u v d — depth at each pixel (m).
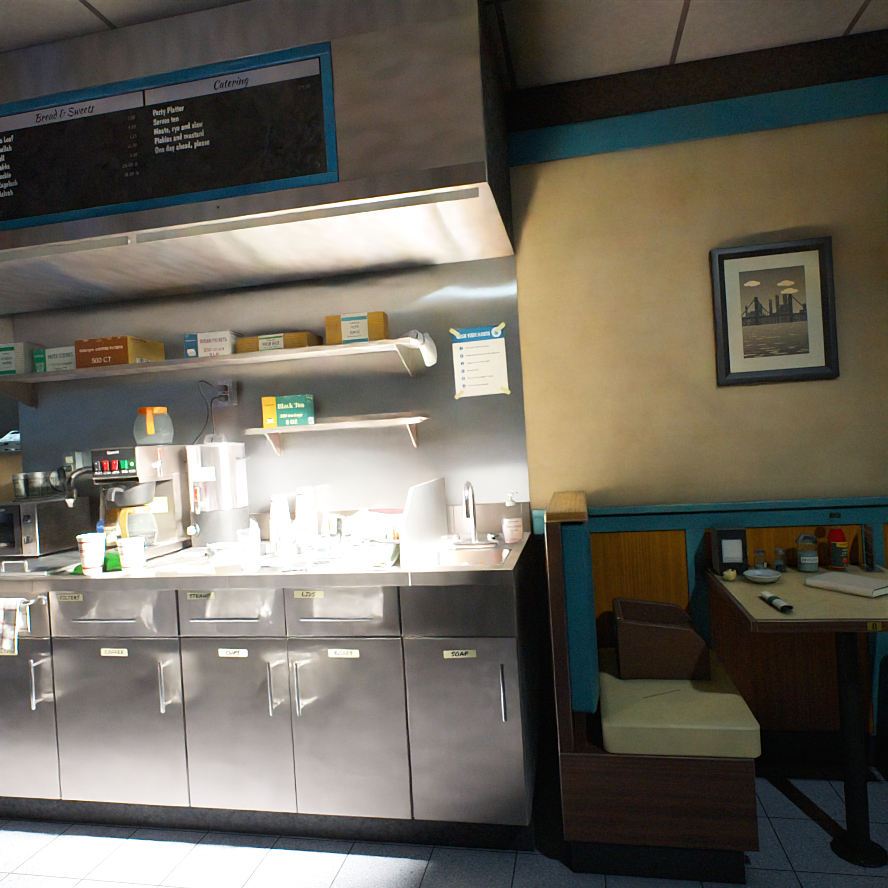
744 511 2.478
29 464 3.123
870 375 2.404
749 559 2.485
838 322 2.423
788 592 2.072
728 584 2.222
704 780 1.838
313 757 2.077
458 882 1.913
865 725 2.414
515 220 2.653
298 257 2.504
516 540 2.349
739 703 1.954
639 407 2.567
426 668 2.000
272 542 2.748
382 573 1.992
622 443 2.582
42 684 2.273
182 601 2.161
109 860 2.121
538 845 2.062
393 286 2.754
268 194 2.005
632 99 2.543
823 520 2.424
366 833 2.141
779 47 2.436
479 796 1.973
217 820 2.247
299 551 2.421
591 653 1.904
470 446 2.699
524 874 1.930
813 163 2.432
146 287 2.806
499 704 1.957
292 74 1.999
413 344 2.623
